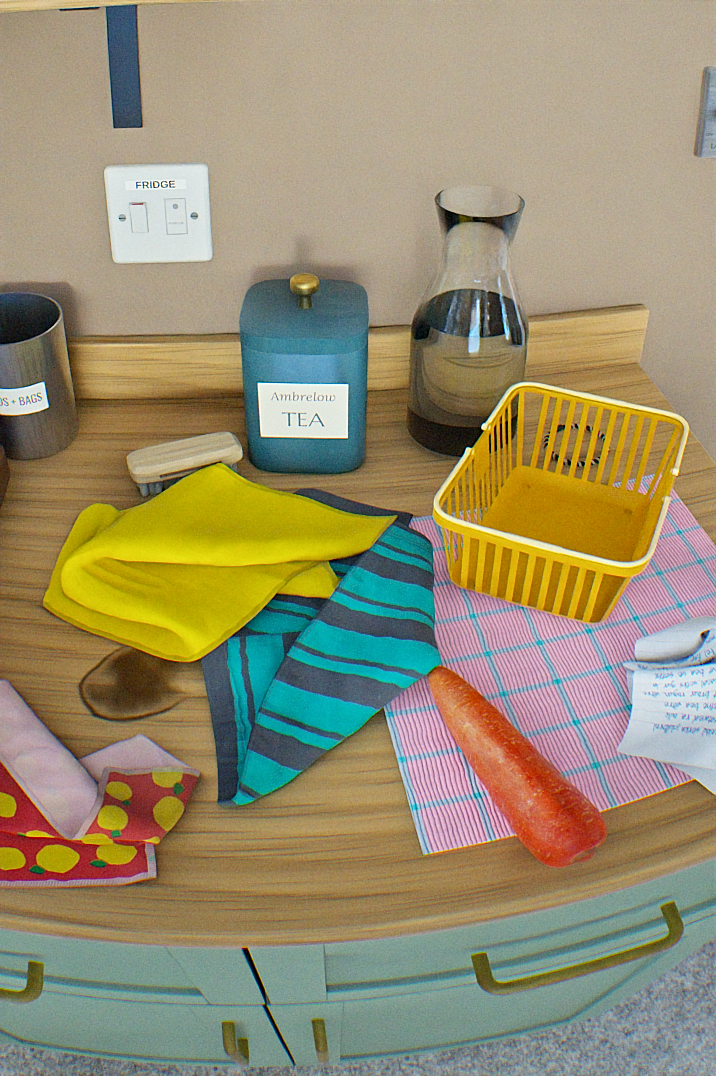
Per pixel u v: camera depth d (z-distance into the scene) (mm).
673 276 756
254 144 671
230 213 686
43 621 450
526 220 718
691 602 453
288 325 595
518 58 673
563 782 302
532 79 679
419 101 675
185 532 505
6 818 290
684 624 392
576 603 434
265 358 586
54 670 411
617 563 402
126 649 435
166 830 300
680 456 489
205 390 715
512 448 645
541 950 335
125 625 453
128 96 642
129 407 700
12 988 309
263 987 329
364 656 409
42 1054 484
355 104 670
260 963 277
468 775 344
